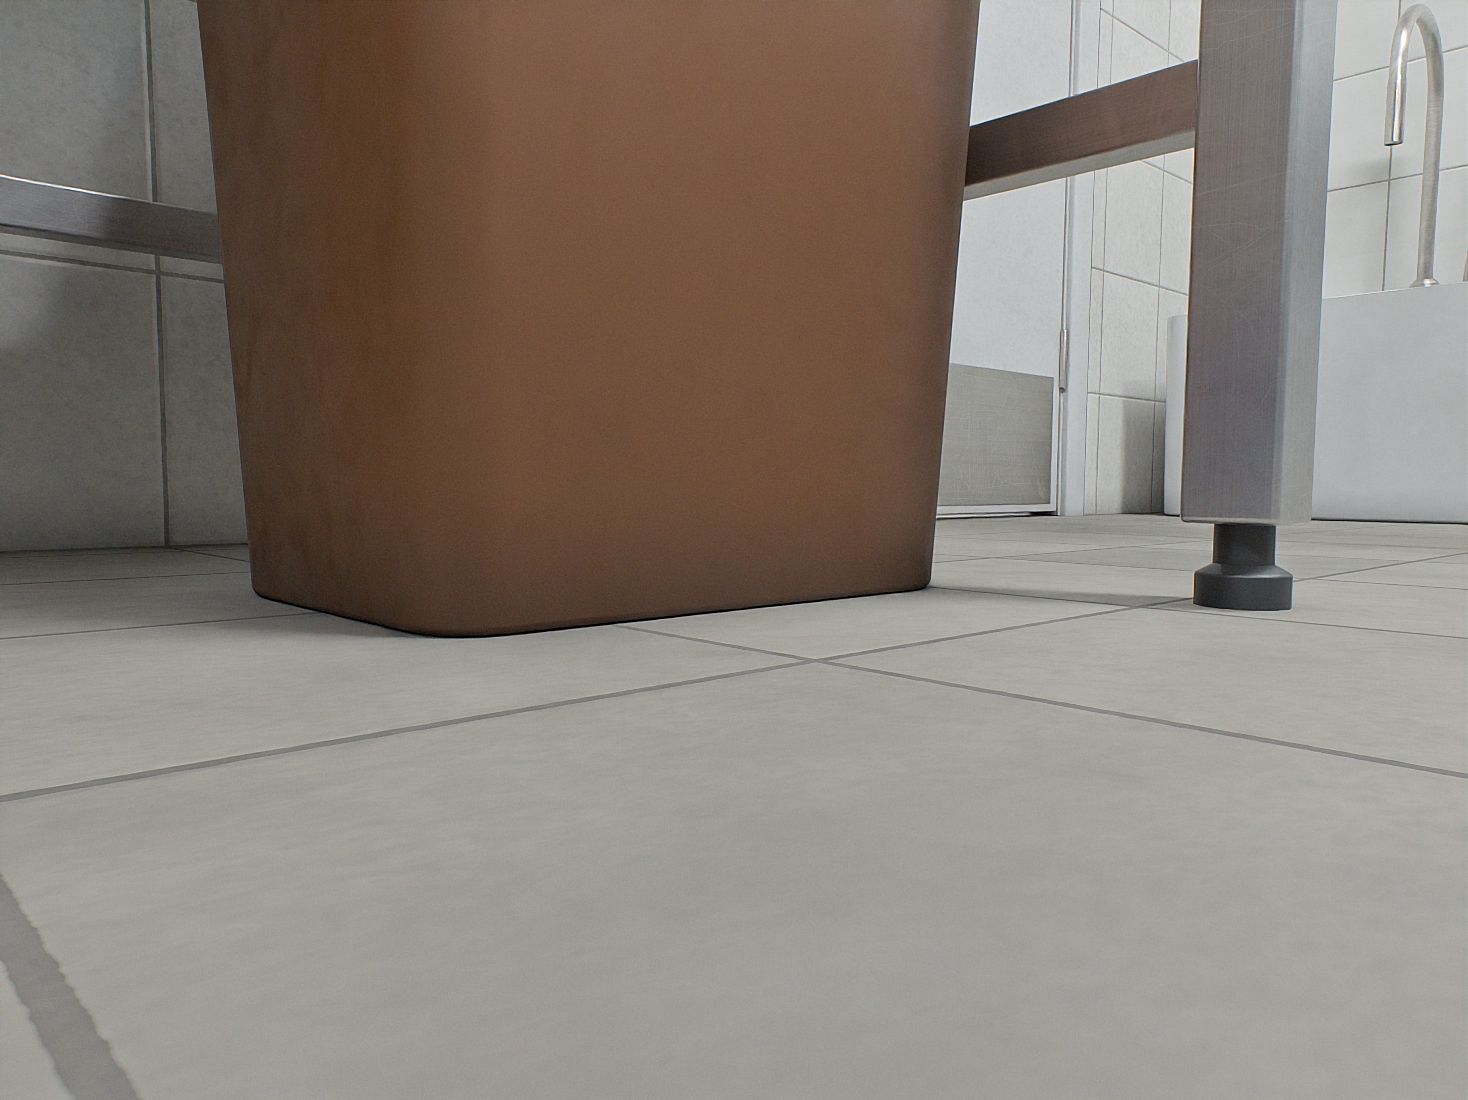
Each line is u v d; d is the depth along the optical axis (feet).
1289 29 1.324
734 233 1.282
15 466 2.315
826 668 0.940
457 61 1.027
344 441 1.198
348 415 1.184
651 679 0.882
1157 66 5.861
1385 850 0.483
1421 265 5.850
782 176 1.329
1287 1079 0.297
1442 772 0.616
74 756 0.631
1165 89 1.466
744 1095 0.286
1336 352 4.888
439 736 0.682
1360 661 1.000
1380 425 4.773
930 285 1.560
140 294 2.463
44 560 2.112
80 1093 0.287
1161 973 0.359
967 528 3.886
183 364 2.532
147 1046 0.310
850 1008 0.333
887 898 0.421
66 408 2.374
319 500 1.267
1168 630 1.201
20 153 2.293
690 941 0.381
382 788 0.567
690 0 1.202
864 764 0.621
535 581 1.134
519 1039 0.314
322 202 1.183
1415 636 1.169
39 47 2.308
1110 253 5.620
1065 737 0.691
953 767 0.616
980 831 0.503
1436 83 5.763
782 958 0.368
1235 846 0.486
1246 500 1.383
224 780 0.582
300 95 1.201
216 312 2.577
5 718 0.730
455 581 1.092
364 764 0.615
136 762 0.618
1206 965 0.366
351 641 1.081
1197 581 1.460
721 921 0.398
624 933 0.387
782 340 1.358
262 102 1.285
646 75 1.170
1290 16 1.322
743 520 1.341
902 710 0.768
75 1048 0.310
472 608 1.098
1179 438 5.441
